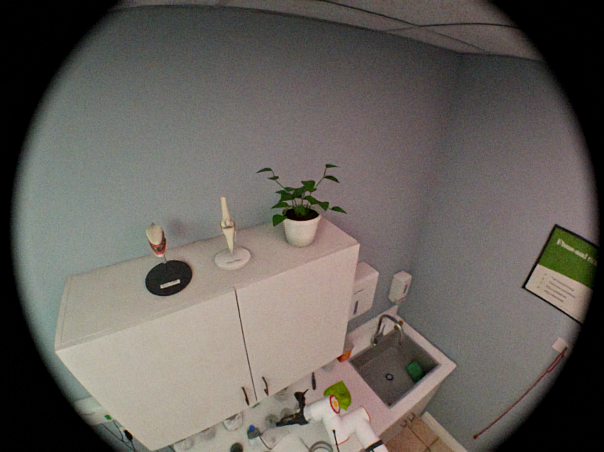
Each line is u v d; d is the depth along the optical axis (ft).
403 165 4.291
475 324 4.934
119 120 1.998
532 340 3.956
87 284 2.194
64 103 1.704
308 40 2.543
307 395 4.945
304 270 2.607
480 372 5.019
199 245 2.815
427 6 1.772
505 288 4.259
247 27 2.194
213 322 2.257
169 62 2.007
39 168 1.781
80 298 2.034
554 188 3.265
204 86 2.245
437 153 4.692
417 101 3.803
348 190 3.845
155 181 2.381
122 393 2.039
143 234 2.530
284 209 2.845
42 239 2.002
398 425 5.502
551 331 3.634
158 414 2.401
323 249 2.790
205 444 4.047
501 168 3.873
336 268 2.887
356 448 4.079
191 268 2.467
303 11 2.188
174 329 2.059
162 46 1.921
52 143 1.772
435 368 5.410
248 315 2.458
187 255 2.649
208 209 2.800
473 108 3.983
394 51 3.167
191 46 2.037
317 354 3.555
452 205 4.808
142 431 2.387
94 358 1.756
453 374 5.673
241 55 2.286
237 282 2.311
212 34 2.076
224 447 4.034
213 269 2.463
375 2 1.835
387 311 6.499
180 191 2.553
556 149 3.105
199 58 2.115
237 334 2.494
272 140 2.847
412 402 4.778
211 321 2.239
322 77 2.821
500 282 4.320
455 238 4.923
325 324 3.299
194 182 2.591
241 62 2.315
